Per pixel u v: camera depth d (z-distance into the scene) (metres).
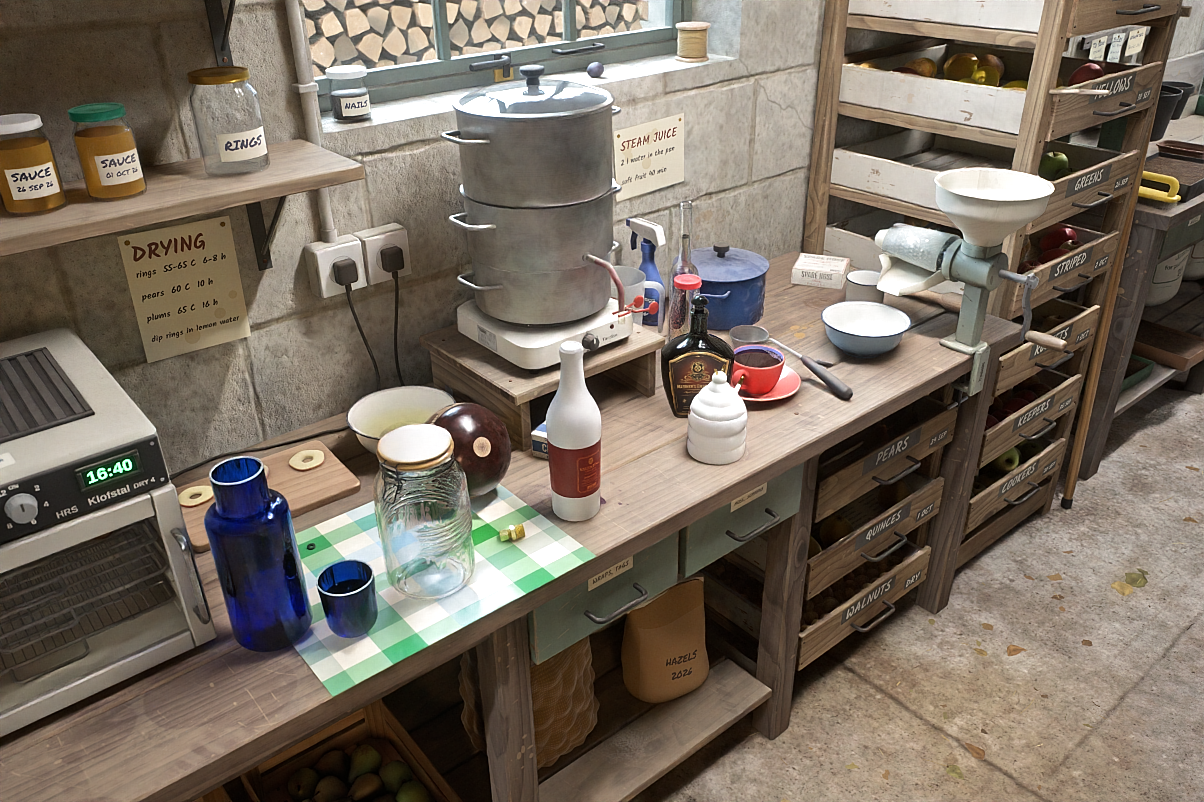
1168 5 2.072
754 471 1.578
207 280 1.541
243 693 1.169
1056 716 2.131
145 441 1.079
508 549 1.404
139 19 1.348
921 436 2.051
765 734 2.091
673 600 1.921
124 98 1.373
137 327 1.503
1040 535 2.704
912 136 2.569
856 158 2.331
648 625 1.884
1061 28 1.836
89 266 1.425
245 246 1.566
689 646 1.926
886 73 2.193
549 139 1.459
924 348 1.962
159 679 1.192
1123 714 2.132
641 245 2.020
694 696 2.007
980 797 1.950
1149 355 3.187
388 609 1.295
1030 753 2.044
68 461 1.041
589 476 1.423
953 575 2.402
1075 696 2.181
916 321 2.078
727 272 2.012
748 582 2.266
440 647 1.253
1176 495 2.859
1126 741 2.066
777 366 1.750
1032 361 2.307
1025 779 1.986
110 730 1.122
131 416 1.116
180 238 1.489
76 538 1.062
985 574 2.561
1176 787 1.961
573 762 1.864
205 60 1.423
